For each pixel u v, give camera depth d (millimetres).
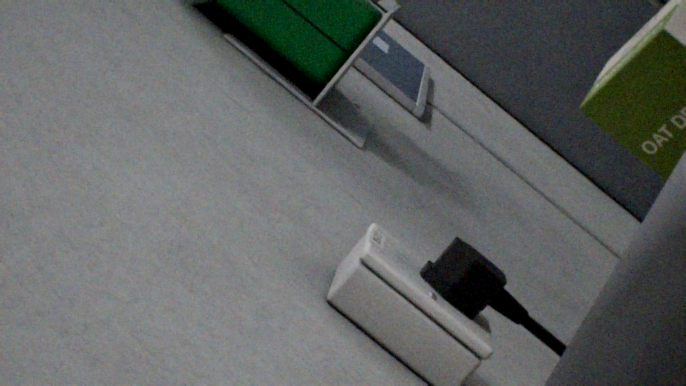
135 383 497
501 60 3916
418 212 1280
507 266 1384
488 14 3901
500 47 3911
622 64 937
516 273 1387
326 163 1160
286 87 1355
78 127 727
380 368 739
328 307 771
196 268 663
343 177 1160
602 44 3891
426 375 777
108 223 628
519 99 3928
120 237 623
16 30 810
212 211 772
